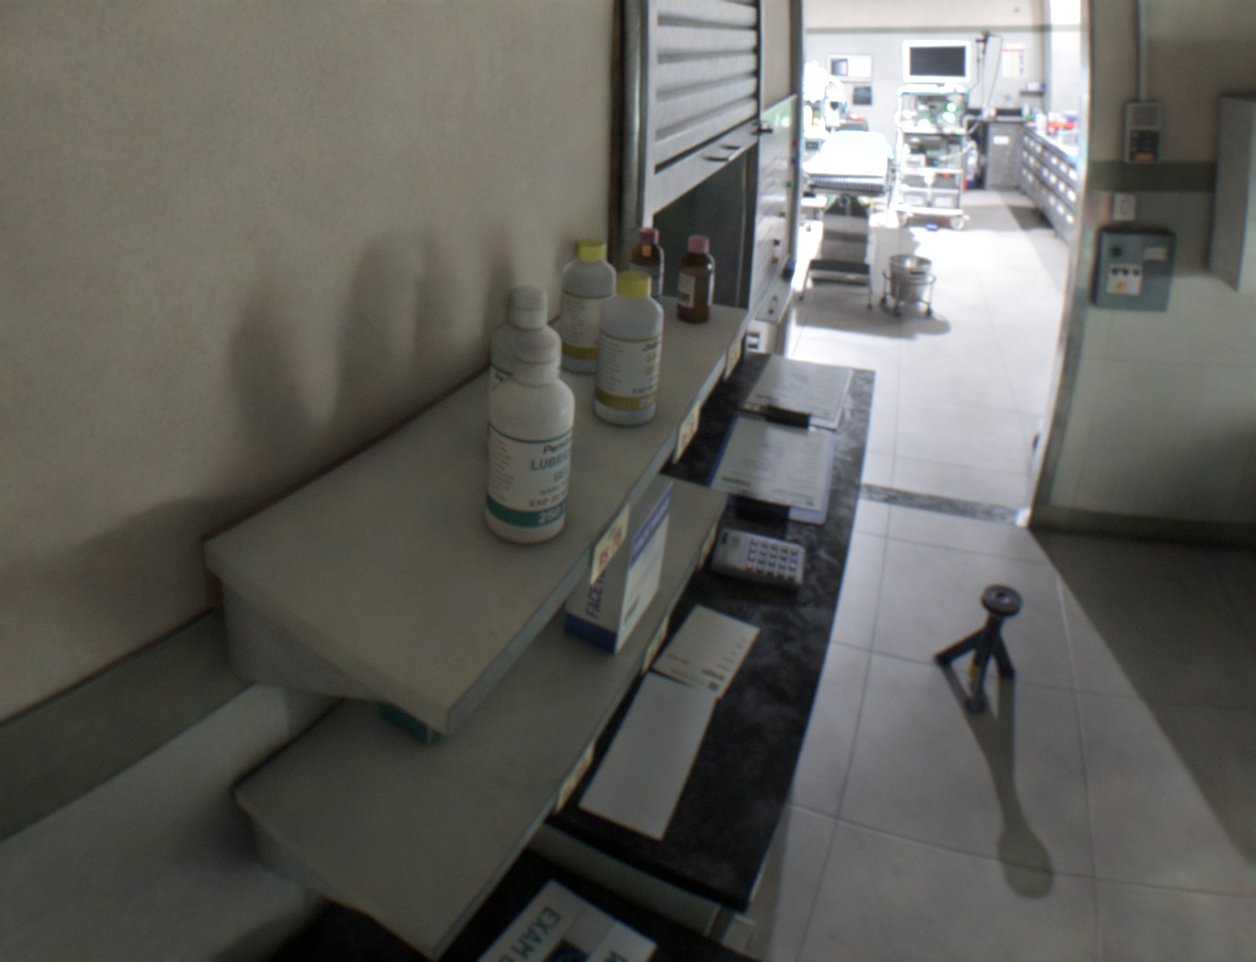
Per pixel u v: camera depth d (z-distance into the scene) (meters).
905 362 3.094
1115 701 0.892
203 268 0.407
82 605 0.312
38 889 0.231
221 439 0.406
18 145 0.320
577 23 0.844
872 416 2.628
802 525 0.939
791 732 0.543
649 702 0.625
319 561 0.367
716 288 1.673
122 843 0.284
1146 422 1.488
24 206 0.320
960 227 5.303
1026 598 1.356
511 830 0.330
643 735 0.576
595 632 0.525
